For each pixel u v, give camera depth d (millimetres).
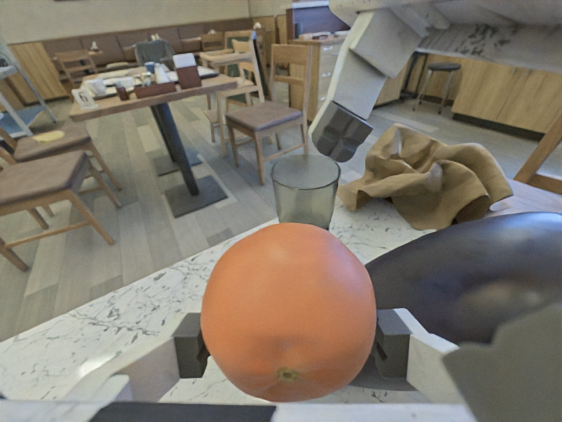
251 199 1598
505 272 130
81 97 942
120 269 1220
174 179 1883
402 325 80
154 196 1718
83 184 1937
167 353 78
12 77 4080
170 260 1241
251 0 5136
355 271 71
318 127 92
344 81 87
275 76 1717
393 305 144
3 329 1012
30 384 207
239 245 79
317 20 2290
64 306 1077
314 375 65
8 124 2690
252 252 71
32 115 2916
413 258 159
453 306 131
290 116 1538
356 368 68
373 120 2515
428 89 2794
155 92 1026
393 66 85
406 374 79
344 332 62
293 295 61
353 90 89
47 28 3980
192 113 3206
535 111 1810
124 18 4391
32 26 3885
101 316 252
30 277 1224
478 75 2023
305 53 1417
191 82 1082
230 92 1825
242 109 1701
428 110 2622
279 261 66
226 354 66
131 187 1840
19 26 3815
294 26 2120
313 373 65
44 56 4139
